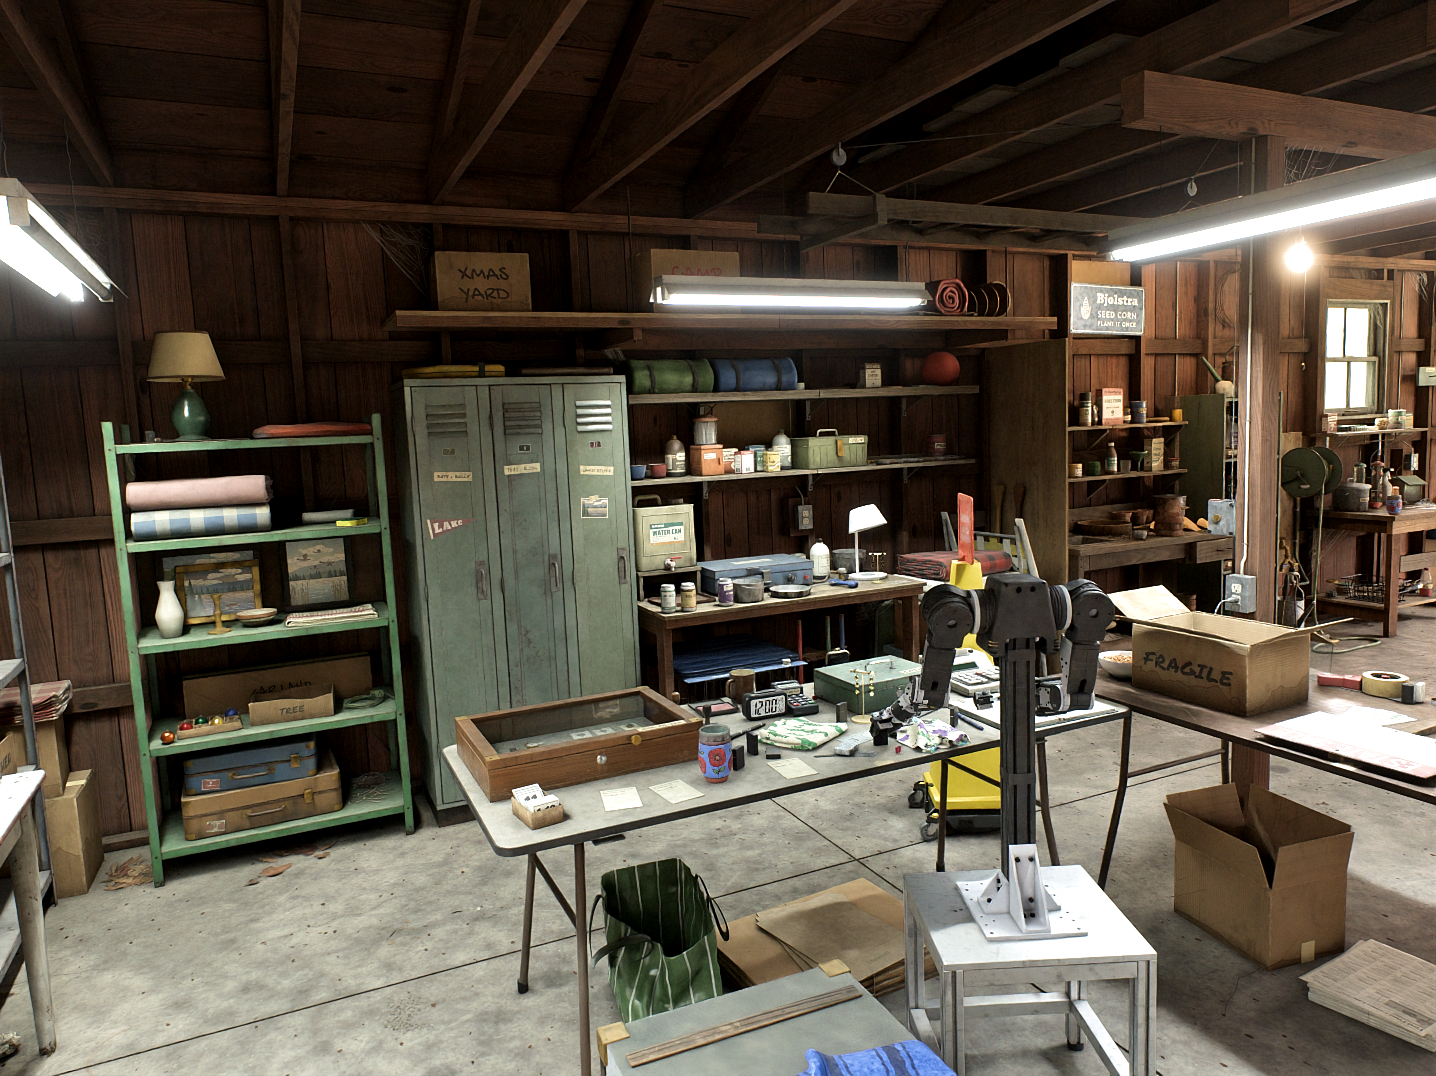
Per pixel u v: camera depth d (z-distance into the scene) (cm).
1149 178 442.5
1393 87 346.0
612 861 358.6
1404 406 736.3
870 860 350.5
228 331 395.7
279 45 254.4
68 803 345.7
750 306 495.1
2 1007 280.6
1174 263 620.2
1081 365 594.3
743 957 276.9
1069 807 389.8
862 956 272.6
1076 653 211.2
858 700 279.9
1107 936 207.0
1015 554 508.5
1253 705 266.2
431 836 387.8
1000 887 220.0
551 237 448.8
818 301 393.2
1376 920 296.1
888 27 386.4
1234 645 266.5
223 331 395.0
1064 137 404.4
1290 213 256.1
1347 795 390.0
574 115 403.8
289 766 374.9
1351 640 638.5
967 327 474.4
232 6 317.7
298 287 405.3
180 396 361.2
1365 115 330.6
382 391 423.0
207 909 334.7
